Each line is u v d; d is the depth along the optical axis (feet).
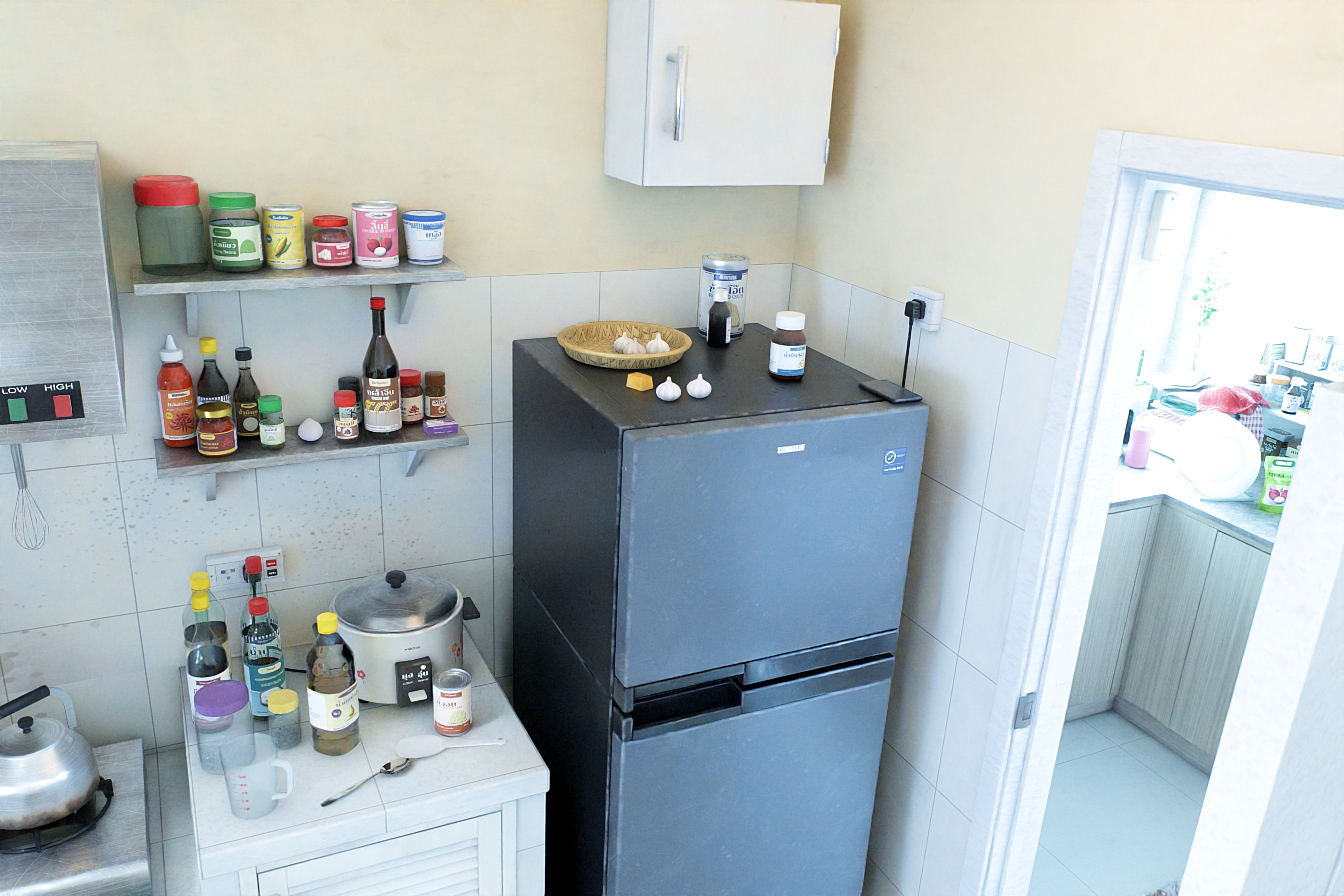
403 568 7.974
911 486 6.573
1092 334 5.899
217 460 6.617
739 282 7.474
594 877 7.015
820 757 7.041
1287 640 2.024
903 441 6.421
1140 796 11.083
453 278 6.824
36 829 6.220
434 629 6.964
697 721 6.469
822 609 6.600
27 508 6.723
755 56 7.018
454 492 7.944
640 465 5.681
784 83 7.173
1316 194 4.654
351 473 7.553
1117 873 10.008
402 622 6.902
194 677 6.609
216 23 6.277
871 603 6.765
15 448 6.391
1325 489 1.924
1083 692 11.943
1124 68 5.520
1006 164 6.336
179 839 6.826
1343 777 2.298
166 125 6.343
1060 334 6.051
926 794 7.723
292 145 6.674
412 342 7.424
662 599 6.044
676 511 5.881
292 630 7.761
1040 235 6.159
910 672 7.733
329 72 6.624
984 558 6.890
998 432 6.647
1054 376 6.125
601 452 6.064
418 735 6.842
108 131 6.227
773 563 6.306
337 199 6.895
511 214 7.419
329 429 7.222
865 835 7.508
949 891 7.605
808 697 6.810
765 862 7.156
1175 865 10.146
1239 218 12.519
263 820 6.075
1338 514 1.912
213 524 7.257
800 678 6.733
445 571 8.132
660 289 8.109
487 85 7.058
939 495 7.223
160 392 6.644
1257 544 10.455
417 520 7.892
